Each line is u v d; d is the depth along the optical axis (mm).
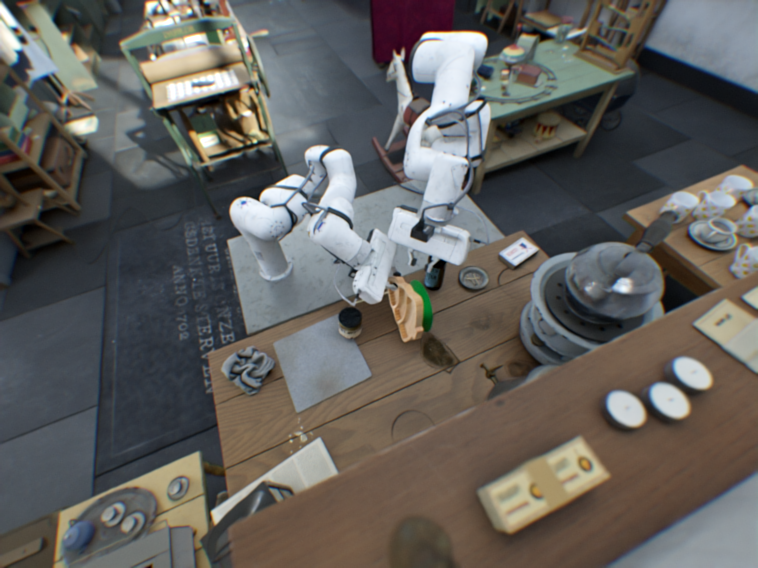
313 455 777
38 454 1638
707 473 328
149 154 3104
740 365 385
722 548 237
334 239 778
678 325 418
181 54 1906
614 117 2929
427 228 713
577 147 2590
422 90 3438
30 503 1518
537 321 775
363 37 4338
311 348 936
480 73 2199
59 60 3722
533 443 354
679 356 396
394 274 919
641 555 286
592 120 2400
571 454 307
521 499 290
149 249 2393
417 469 348
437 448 358
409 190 1425
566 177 2526
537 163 2643
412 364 893
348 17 4794
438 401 833
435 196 716
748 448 338
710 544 250
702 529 277
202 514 1021
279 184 1055
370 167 2761
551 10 3946
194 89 1887
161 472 1095
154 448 1616
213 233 2442
